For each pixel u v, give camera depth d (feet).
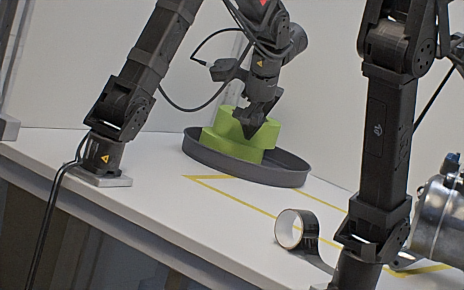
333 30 7.840
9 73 6.343
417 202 6.189
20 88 6.623
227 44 8.092
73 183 5.951
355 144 7.729
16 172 6.231
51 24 6.647
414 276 6.053
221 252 5.429
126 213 5.747
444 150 7.363
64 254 9.572
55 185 6.067
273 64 6.949
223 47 8.066
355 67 7.739
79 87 7.020
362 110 7.703
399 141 4.913
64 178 5.987
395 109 4.819
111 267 11.348
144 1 7.229
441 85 5.234
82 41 6.903
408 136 4.961
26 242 9.872
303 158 7.957
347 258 5.123
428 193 5.907
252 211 6.395
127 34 7.207
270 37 6.805
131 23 7.202
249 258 5.470
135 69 6.038
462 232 5.827
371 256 5.079
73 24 6.792
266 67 6.958
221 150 7.307
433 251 5.925
